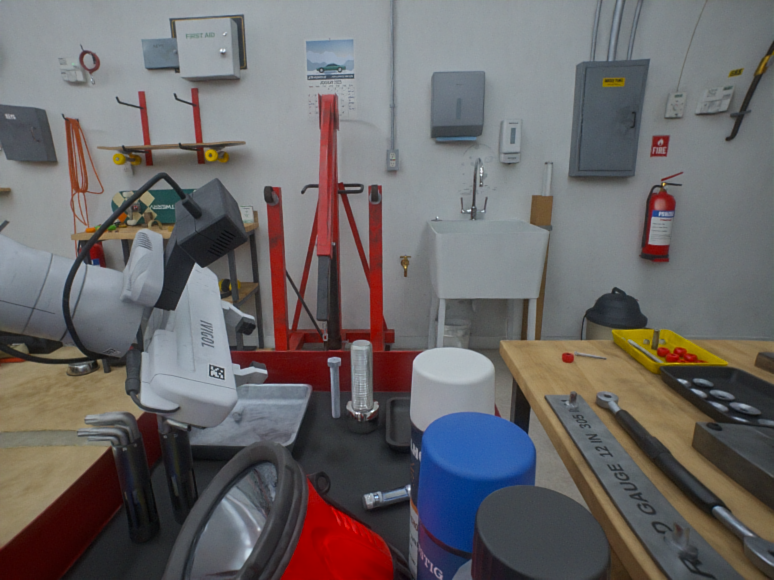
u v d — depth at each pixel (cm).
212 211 35.4
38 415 220.7
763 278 273.9
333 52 252.8
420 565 25.8
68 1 254.0
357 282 288.0
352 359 58.0
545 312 286.7
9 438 204.4
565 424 75.2
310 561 23.8
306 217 278.7
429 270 283.5
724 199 262.7
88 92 265.6
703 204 264.0
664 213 250.3
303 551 23.5
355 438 58.1
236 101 262.9
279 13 249.1
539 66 249.3
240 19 250.6
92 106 267.6
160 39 251.6
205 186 38.7
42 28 258.4
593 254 275.4
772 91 248.6
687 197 263.4
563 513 14.1
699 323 283.2
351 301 291.7
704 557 50.6
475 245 217.0
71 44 259.3
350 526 28.1
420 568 25.9
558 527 13.5
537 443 193.1
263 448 28.5
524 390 93.3
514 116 257.1
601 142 248.9
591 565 12.2
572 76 249.6
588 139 248.9
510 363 104.2
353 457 54.3
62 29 257.7
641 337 110.8
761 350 105.2
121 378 260.0
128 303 37.6
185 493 43.7
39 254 34.8
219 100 263.2
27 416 220.3
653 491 58.9
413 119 260.4
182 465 42.4
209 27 241.8
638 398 84.1
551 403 82.0
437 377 31.7
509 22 244.2
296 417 62.8
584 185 265.0
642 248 264.9
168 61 254.6
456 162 265.4
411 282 286.1
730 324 282.4
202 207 36.5
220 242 35.7
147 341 42.8
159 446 55.8
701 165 258.3
